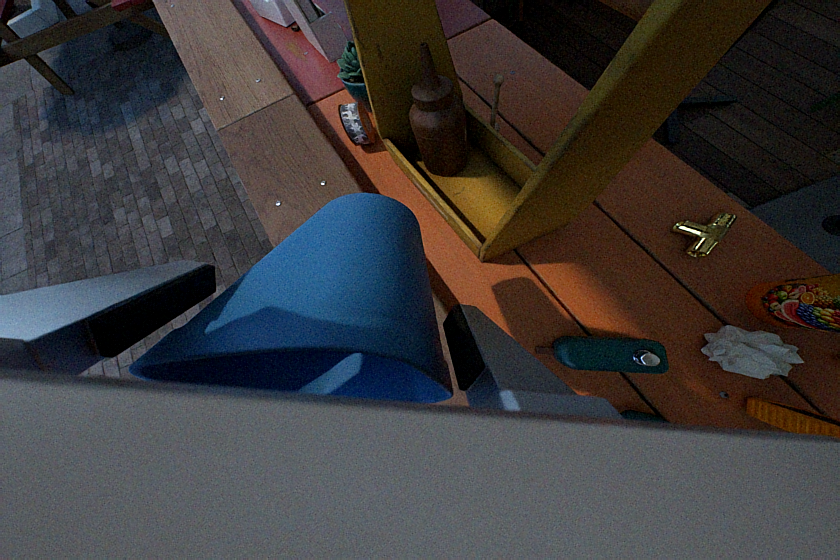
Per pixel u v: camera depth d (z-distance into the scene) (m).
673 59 0.081
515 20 1.281
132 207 1.850
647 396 0.275
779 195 1.131
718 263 0.294
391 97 0.291
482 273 0.340
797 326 0.247
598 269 0.316
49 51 2.662
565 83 0.390
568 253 0.327
